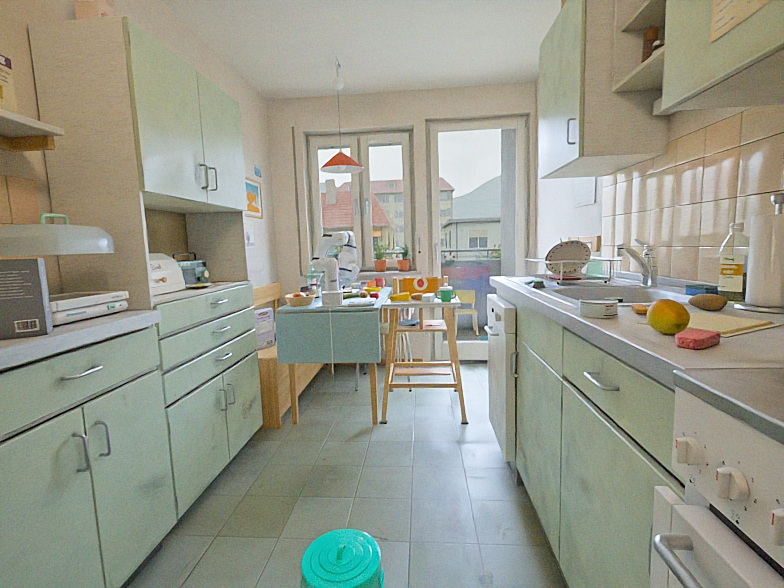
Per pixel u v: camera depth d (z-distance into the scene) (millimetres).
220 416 1835
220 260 2208
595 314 963
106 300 1258
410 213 3554
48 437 972
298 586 1288
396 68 2933
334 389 3064
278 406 2407
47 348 955
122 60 1320
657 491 589
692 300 1042
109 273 1413
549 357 1256
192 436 1611
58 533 992
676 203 1506
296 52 2643
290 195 3543
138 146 1352
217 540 1505
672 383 607
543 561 1354
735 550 470
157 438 1366
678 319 750
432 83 3230
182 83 1602
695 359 620
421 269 3524
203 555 1433
